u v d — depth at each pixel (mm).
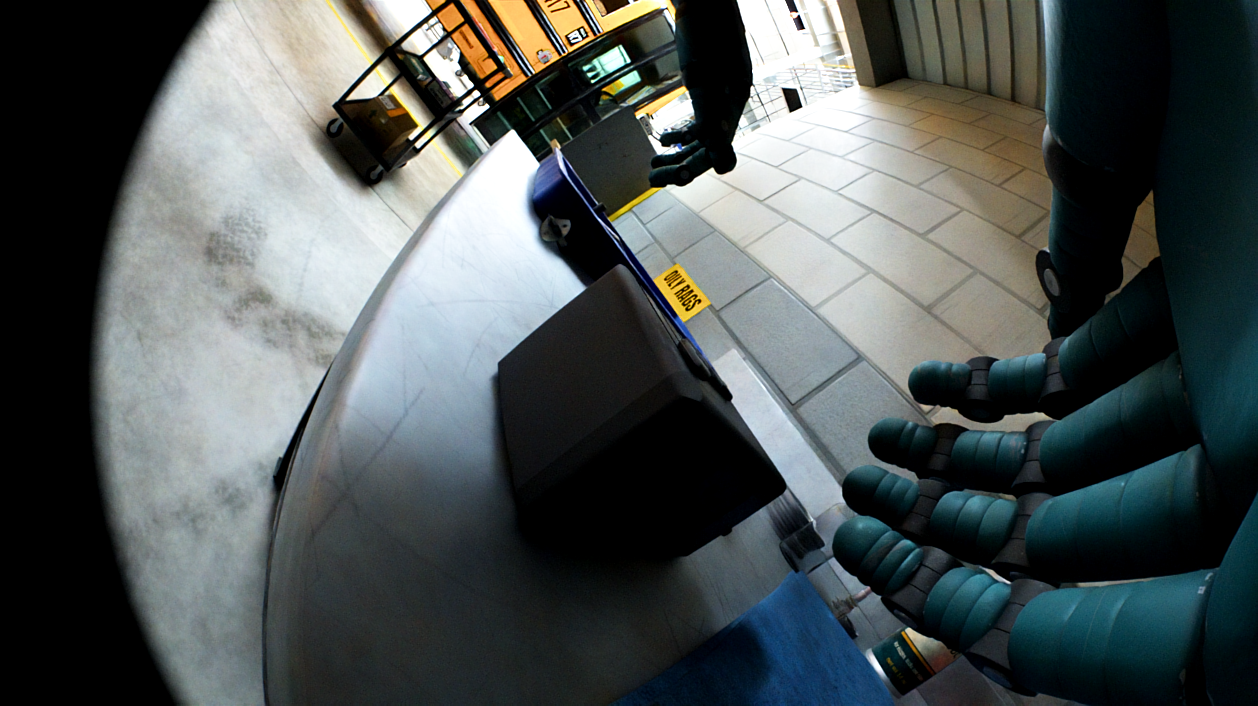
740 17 164
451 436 64
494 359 98
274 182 483
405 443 50
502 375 90
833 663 161
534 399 81
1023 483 67
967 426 658
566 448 71
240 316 353
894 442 97
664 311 384
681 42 159
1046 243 799
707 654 84
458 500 56
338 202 849
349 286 834
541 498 67
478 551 53
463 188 139
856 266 984
